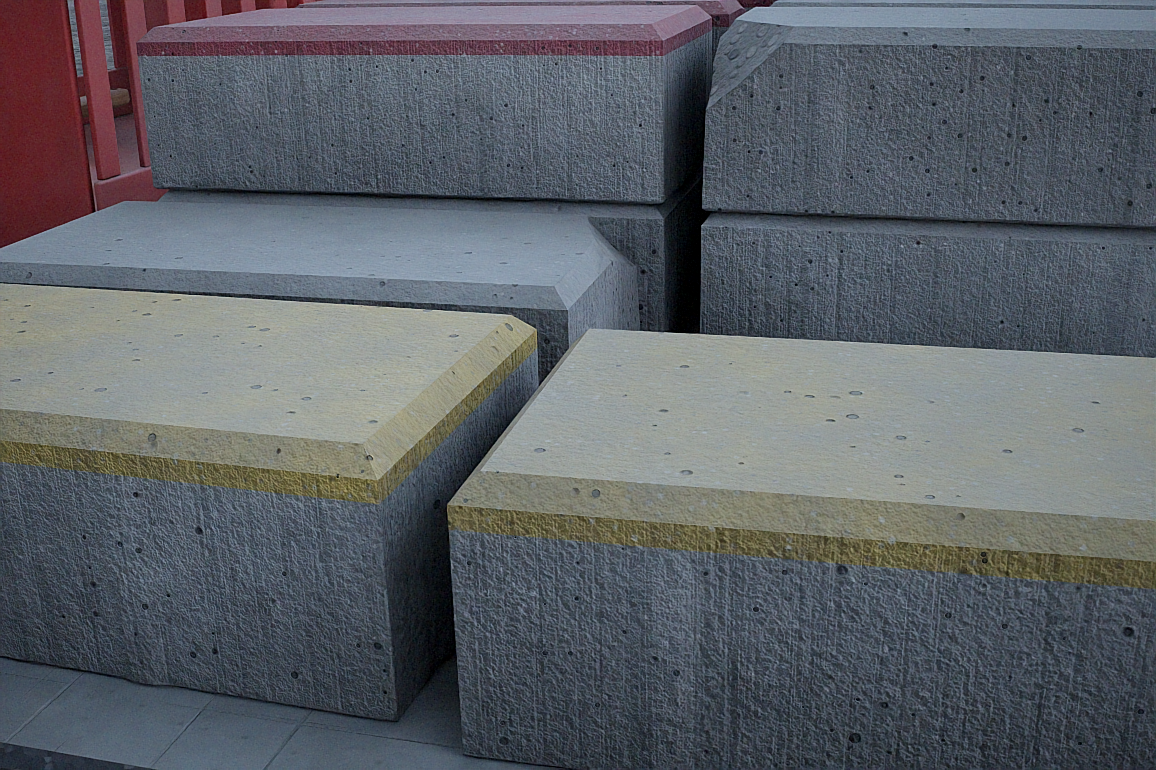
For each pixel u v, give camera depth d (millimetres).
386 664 265
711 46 525
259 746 264
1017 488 229
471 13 501
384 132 469
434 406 282
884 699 233
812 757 240
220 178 492
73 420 272
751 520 228
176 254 402
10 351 315
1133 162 401
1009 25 412
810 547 226
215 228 435
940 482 232
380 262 387
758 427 259
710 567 232
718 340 311
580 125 450
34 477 275
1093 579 216
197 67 479
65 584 283
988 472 236
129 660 283
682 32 465
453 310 362
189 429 265
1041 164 409
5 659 296
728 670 238
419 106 463
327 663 269
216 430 264
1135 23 416
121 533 272
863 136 420
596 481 237
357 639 265
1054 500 224
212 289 380
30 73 672
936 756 234
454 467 290
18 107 682
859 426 258
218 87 480
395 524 261
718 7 537
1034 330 427
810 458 244
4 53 673
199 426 266
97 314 343
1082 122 402
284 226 435
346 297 370
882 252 431
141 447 266
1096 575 216
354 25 464
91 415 273
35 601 287
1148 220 405
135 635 280
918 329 436
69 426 272
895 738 235
